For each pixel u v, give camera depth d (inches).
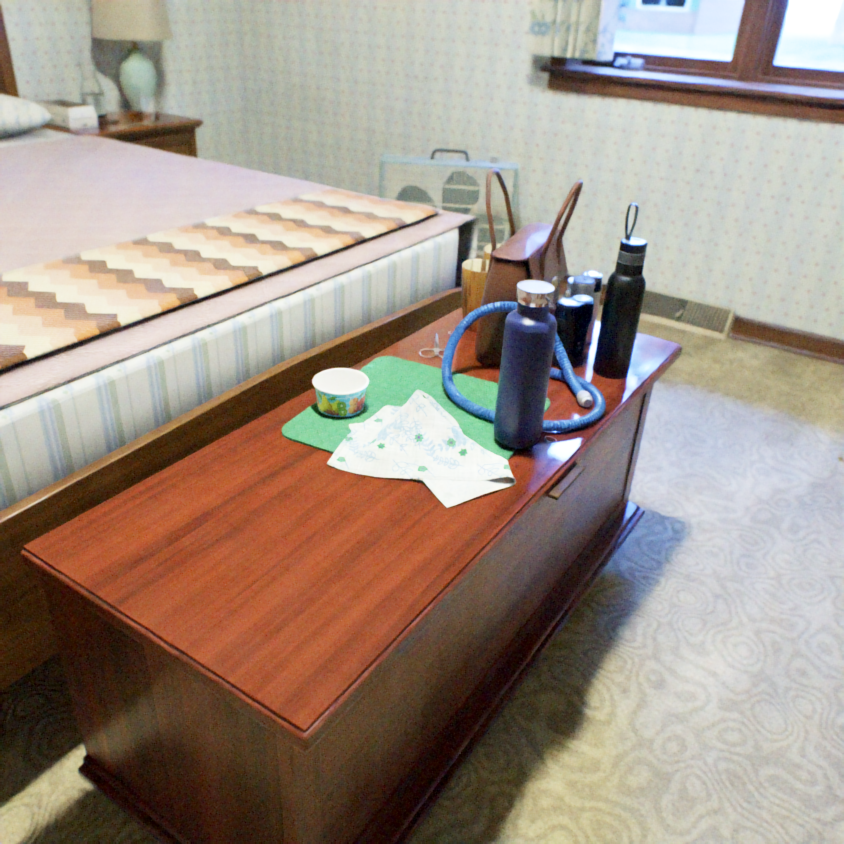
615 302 52.58
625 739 52.88
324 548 37.43
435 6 122.98
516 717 54.08
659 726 53.94
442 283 73.26
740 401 97.95
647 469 83.00
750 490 80.33
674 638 61.38
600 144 116.84
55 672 55.76
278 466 43.50
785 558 70.79
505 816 47.60
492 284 53.39
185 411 50.36
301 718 28.80
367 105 137.23
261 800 34.02
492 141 126.51
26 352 43.88
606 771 50.65
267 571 35.81
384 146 138.58
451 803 48.19
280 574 35.67
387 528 39.01
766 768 51.37
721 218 111.25
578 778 50.11
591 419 48.74
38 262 59.20
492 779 49.78
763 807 48.88
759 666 59.20
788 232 107.04
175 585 34.73
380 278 64.35
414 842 45.91
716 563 69.74
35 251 61.42
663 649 60.30
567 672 57.85
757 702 56.16
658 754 51.95
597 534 63.18
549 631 55.34
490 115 124.94
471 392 52.07
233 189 81.83
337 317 61.03
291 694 29.74
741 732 53.80
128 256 59.40
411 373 54.20
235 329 51.91
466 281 59.47
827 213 103.47
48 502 41.37
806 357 110.96
